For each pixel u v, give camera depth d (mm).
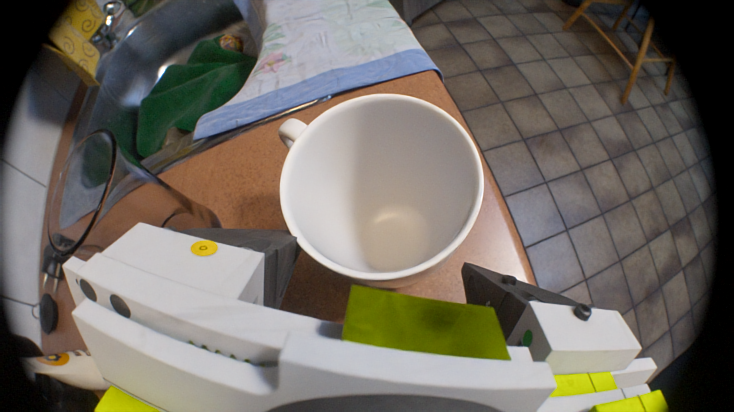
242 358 57
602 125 1142
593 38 1309
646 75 1177
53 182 350
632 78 1008
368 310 54
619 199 1032
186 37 543
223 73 471
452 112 252
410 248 217
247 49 546
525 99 1246
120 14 529
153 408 56
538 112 1216
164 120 488
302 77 283
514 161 1168
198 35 552
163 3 454
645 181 1023
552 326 73
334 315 219
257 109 278
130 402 55
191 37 549
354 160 183
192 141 291
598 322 76
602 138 1124
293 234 129
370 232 224
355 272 121
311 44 291
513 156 1175
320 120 145
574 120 1175
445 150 154
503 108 1248
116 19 523
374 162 190
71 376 151
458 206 161
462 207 152
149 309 55
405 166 191
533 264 1039
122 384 54
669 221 942
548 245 1047
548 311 79
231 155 277
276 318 62
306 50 292
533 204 1103
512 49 1348
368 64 279
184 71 498
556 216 1072
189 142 291
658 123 1082
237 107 283
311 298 225
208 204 265
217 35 567
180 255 74
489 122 1238
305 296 226
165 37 518
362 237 222
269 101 278
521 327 83
